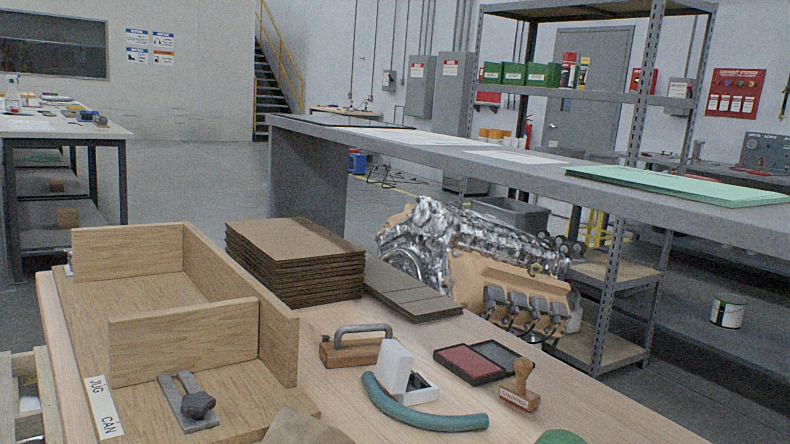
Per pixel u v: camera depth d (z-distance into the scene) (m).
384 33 9.361
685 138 2.709
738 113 4.949
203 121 10.811
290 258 1.115
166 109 10.385
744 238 0.519
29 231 3.696
